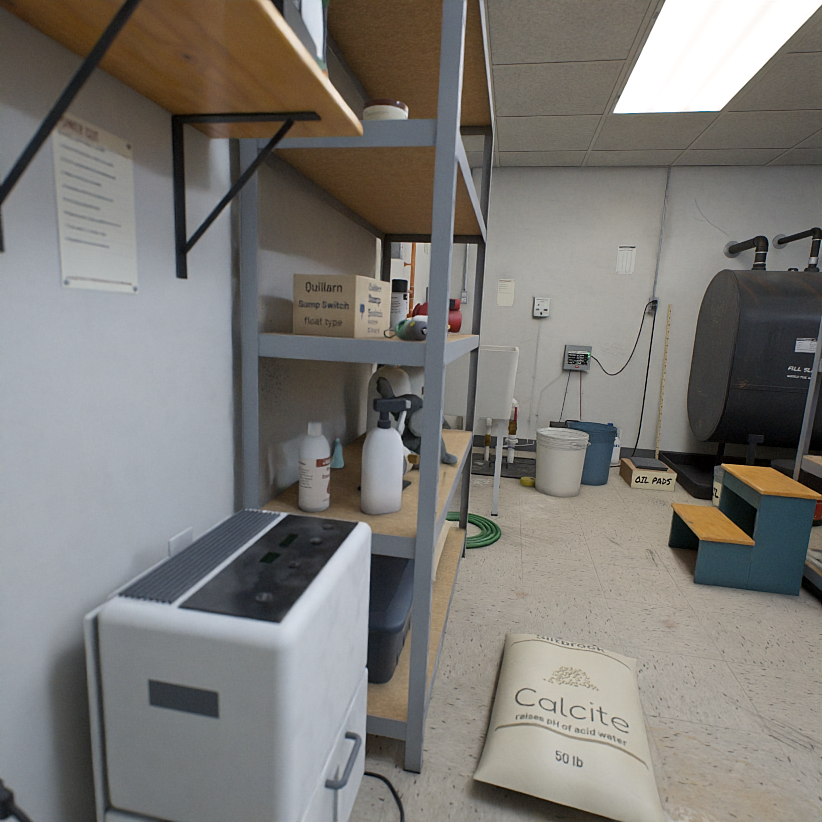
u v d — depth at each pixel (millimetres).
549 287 4008
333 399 1749
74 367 696
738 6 1881
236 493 1152
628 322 3943
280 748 642
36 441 648
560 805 1100
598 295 3951
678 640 1714
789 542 2020
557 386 4116
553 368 4099
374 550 1096
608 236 3872
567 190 3874
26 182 609
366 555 955
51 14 569
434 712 1346
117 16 503
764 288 3080
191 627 640
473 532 2527
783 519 2011
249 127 885
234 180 1046
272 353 1068
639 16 1975
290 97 756
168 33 597
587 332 4009
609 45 2185
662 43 2144
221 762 660
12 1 548
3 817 533
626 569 2209
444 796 1108
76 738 750
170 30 590
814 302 3005
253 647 623
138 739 679
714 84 2472
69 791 745
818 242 3204
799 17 1928
